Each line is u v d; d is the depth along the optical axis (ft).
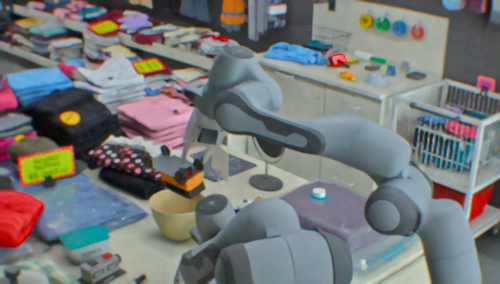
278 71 12.819
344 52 13.828
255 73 4.902
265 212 3.643
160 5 17.339
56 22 18.866
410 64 12.871
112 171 8.096
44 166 7.596
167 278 6.401
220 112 4.715
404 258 6.892
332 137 4.598
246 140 14.147
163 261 6.672
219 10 16.277
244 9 15.016
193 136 5.336
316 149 4.617
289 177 8.583
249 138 14.014
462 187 10.885
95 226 6.807
